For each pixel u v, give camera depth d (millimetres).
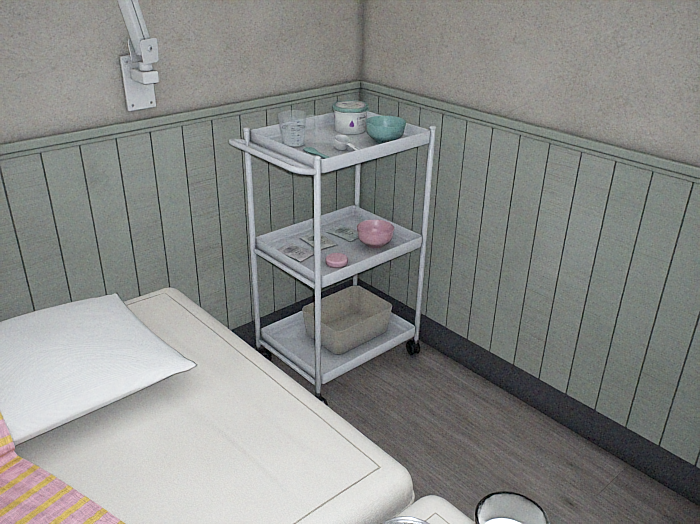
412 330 2255
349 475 878
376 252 2073
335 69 2157
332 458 903
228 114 1932
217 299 2161
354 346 2196
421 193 2182
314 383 2030
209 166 1957
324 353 2175
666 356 1696
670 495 1793
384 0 2066
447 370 2261
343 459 902
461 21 1872
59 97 1613
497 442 1956
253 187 2094
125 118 1742
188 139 1878
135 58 1651
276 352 2166
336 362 2133
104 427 948
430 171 2007
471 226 2060
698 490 1748
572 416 1989
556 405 2023
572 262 1822
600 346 1836
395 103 2150
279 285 2327
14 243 1659
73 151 1674
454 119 1985
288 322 2313
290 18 1972
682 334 1646
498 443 1953
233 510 821
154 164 1838
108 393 937
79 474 869
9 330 993
